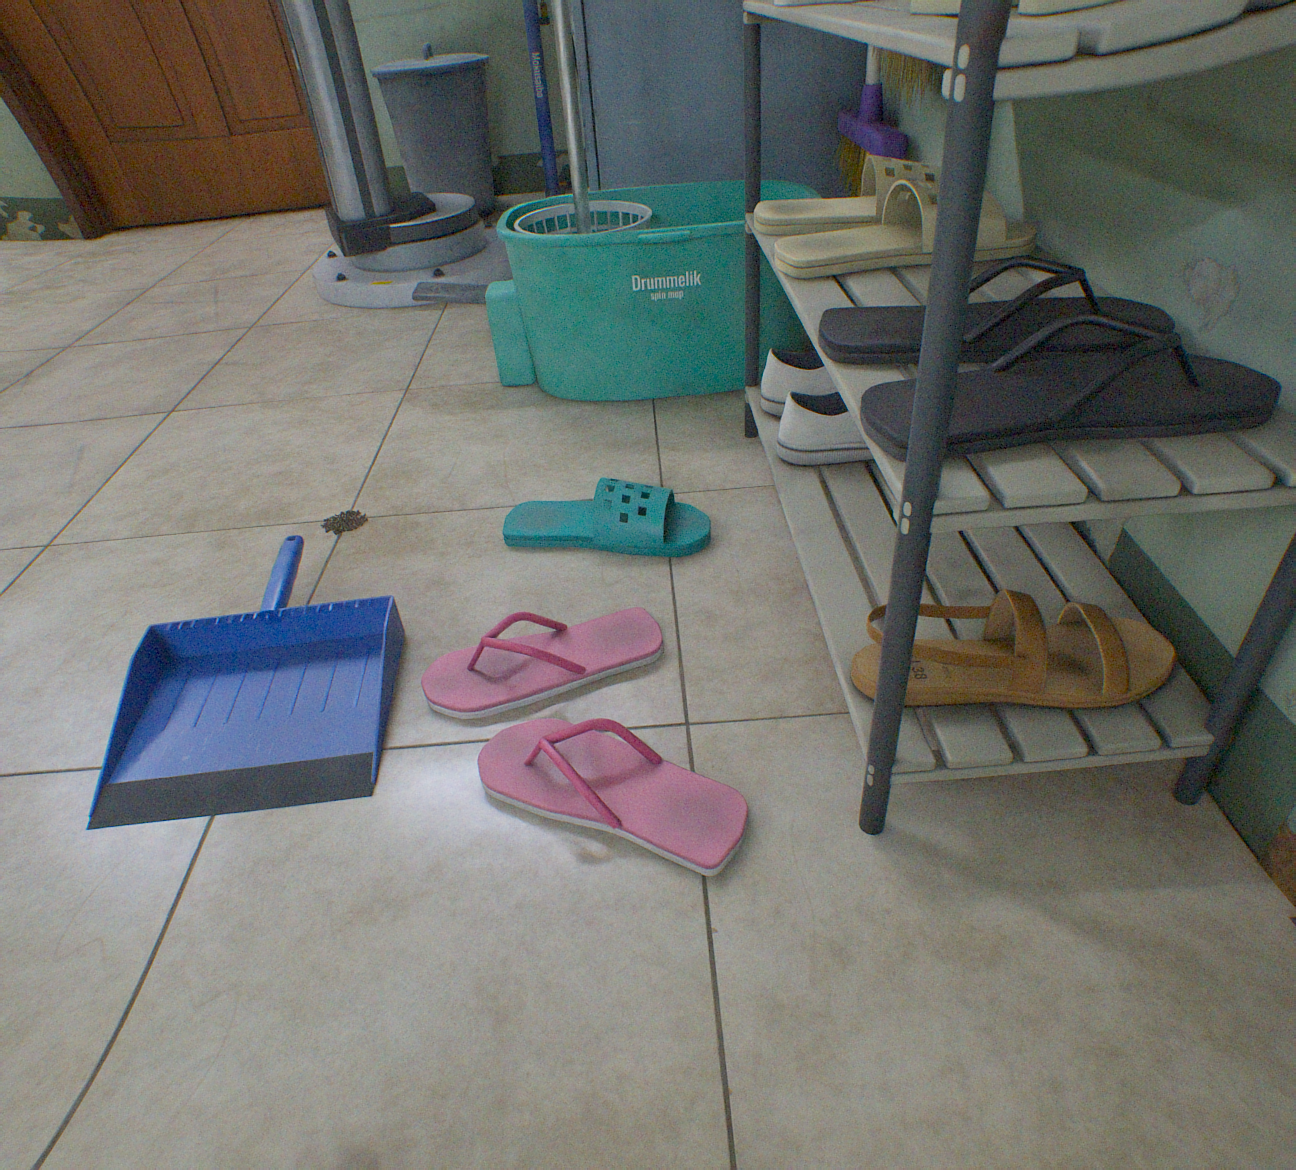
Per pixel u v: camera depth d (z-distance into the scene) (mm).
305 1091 509
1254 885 572
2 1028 560
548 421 1242
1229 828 608
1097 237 730
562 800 658
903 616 502
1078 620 671
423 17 2225
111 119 2429
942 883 594
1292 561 495
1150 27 328
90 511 1126
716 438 1161
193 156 2477
